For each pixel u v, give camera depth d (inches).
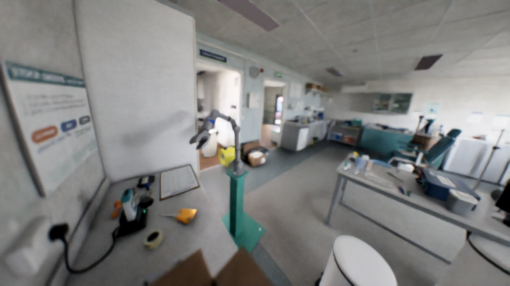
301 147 151.28
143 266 14.82
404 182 43.88
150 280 12.74
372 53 85.99
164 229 19.78
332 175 100.75
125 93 27.84
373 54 87.38
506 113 93.66
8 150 9.47
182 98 36.21
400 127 148.67
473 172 101.82
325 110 217.96
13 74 9.90
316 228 55.22
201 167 100.02
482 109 103.32
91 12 21.90
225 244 18.45
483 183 94.99
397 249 46.61
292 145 147.65
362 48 80.40
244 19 61.13
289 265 41.20
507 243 23.55
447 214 29.93
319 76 167.58
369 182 43.19
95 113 25.21
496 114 97.62
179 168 37.81
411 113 140.45
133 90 28.68
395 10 46.44
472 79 106.17
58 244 12.98
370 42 72.09
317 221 58.80
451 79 115.96
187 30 33.38
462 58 76.03
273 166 109.91
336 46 81.28
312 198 73.99
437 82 123.29
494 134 99.14
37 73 12.47
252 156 107.94
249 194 74.27
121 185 28.54
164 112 33.90
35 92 12.12
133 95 28.86
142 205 23.40
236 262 11.75
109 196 24.98
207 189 75.80
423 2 40.70
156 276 13.13
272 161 119.36
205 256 16.70
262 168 105.32
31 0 12.21
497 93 96.39
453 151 110.02
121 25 25.05
